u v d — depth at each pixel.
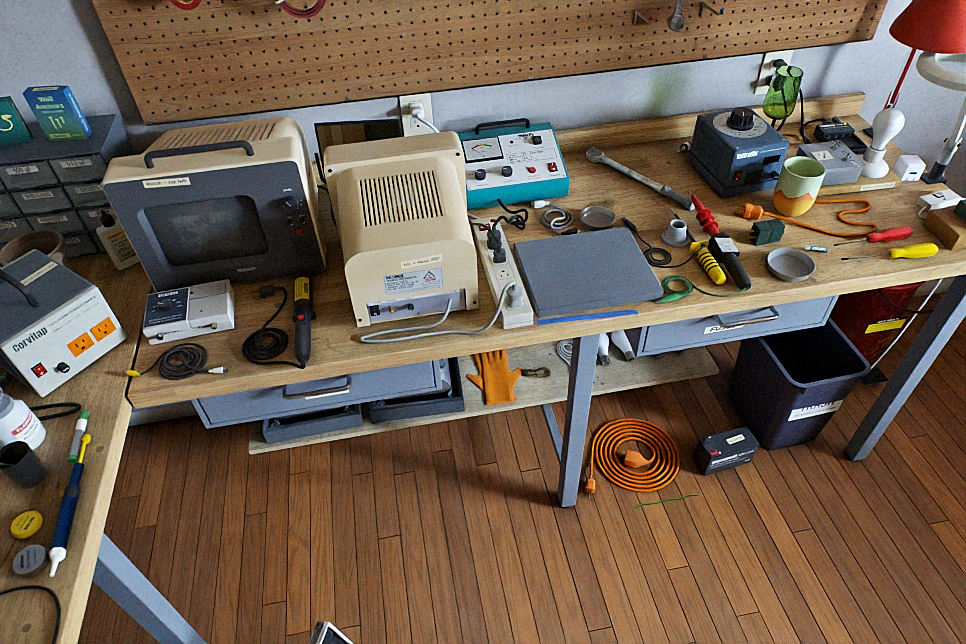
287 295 1.299
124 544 1.773
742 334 1.391
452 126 1.552
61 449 1.058
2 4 1.212
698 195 1.489
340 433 1.811
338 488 1.871
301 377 1.180
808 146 1.494
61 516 0.953
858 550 1.694
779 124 1.695
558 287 1.257
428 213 1.147
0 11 1.219
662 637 1.561
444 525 1.783
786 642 1.545
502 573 1.683
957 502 1.779
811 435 1.895
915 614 1.581
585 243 1.347
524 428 1.995
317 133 1.357
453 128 1.556
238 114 1.409
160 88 1.342
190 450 1.979
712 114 1.496
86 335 1.147
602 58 1.474
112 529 1.805
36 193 1.289
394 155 1.216
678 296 1.247
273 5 1.272
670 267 1.317
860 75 1.663
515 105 1.544
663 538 1.734
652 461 1.899
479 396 1.886
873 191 1.477
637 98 1.591
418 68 1.412
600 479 1.864
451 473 1.893
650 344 1.357
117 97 1.365
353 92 1.422
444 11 1.339
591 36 1.433
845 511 1.771
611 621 1.591
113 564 1.087
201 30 1.280
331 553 1.735
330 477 1.897
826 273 1.292
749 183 1.455
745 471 1.866
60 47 1.279
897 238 1.345
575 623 1.590
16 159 1.243
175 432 2.028
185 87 1.349
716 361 2.156
